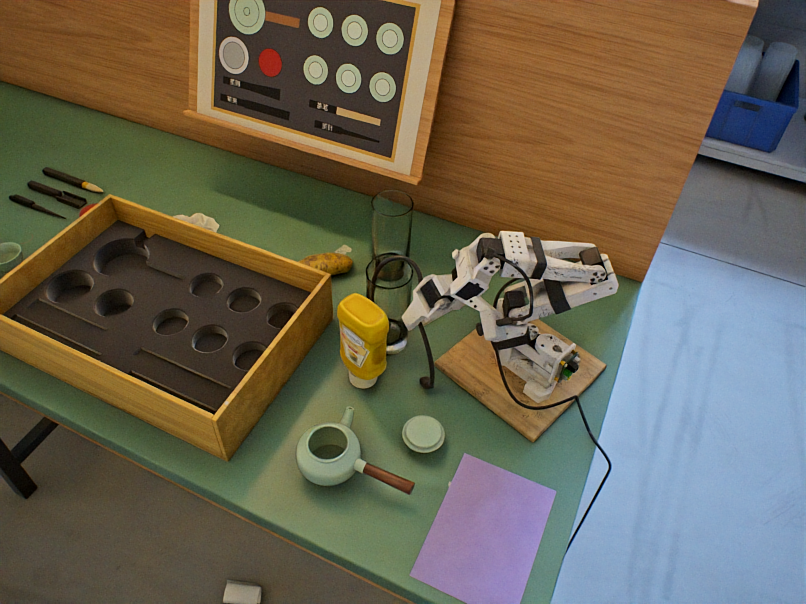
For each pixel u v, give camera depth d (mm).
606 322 1030
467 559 757
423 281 829
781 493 1693
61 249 1002
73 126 1389
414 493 815
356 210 1211
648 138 927
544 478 834
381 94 1004
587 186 1022
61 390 908
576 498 816
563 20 872
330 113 1052
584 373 943
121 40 1261
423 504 805
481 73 976
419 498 810
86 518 1594
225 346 909
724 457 1767
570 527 789
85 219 1028
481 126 1036
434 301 813
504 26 914
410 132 1009
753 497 1684
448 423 889
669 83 865
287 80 1060
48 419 1628
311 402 907
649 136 925
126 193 1228
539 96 959
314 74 1036
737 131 2634
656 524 1626
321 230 1167
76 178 1234
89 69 1357
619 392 1914
